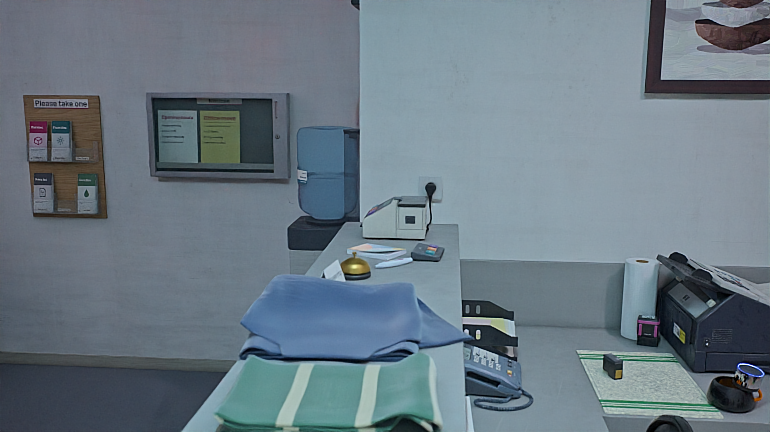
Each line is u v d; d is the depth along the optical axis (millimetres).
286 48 3670
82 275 3996
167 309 3988
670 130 2417
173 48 3721
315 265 1948
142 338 4033
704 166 2429
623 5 2359
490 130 2470
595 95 2418
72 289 4017
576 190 2481
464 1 2401
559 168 2473
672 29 2344
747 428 1839
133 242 3934
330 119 3715
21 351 4115
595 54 2394
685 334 2217
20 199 3947
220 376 3957
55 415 3481
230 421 988
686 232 2474
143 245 3932
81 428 3352
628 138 2434
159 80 3758
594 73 2406
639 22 2364
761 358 2121
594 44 2389
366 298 1492
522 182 2493
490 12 2400
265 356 1276
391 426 985
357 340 1340
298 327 1387
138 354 4053
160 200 3877
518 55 2417
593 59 2398
